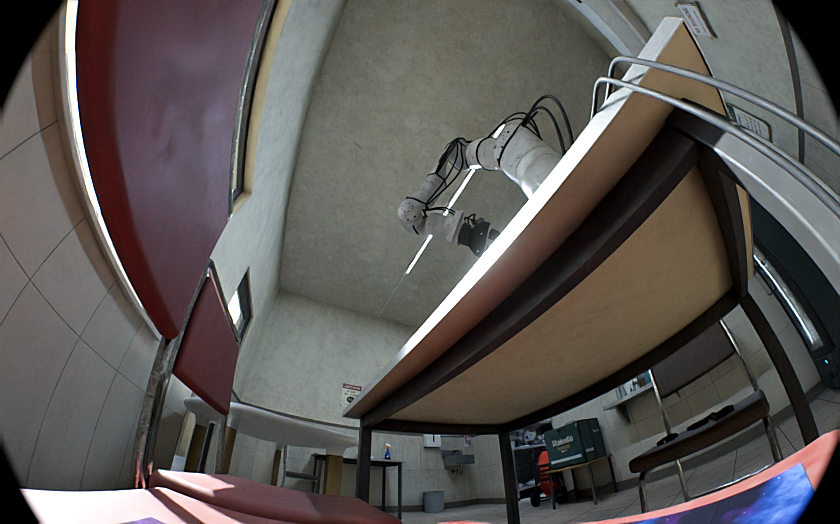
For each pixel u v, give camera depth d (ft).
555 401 2.449
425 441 11.616
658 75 0.377
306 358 12.019
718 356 1.611
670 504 2.239
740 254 0.661
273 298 12.648
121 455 1.590
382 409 1.980
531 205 0.766
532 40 5.500
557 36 5.256
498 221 10.755
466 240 2.284
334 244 11.535
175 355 0.981
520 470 12.558
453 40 5.737
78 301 1.143
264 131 4.781
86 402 1.152
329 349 12.947
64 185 0.746
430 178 2.571
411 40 5.749
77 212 0.978
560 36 5.236
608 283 0.996
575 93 6.593
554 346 1.408
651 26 2.524
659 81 0.388
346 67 6.263
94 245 1.295
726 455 2.616
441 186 2.587
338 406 11.211
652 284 1.014
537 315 0.907
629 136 0.527
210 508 0.424
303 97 6.111
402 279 13.326
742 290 0.896
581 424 6.604
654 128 0.492
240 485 1.060
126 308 1.986
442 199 9.988
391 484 9.675
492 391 1.947
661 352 1.583
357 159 8.661
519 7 4.751
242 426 3.842
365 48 5.865
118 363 1.831
